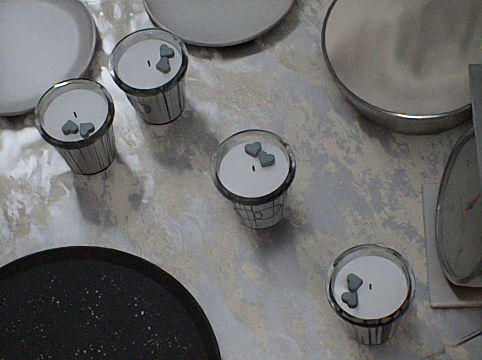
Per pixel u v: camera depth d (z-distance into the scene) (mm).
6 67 1556
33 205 1465
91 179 1472
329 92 1488
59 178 1478
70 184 1472
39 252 1422
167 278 1388
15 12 1596
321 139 1459
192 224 1427
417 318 1339
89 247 1417
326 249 1391
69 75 1537
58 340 1378
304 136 1464
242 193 1343
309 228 1406
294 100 1490
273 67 1516
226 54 1534
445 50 1433
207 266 1400
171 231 1426
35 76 1544
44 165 1490
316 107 1481
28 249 1438
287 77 1506
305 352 1336
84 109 1420
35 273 1421
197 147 1475
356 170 1434
